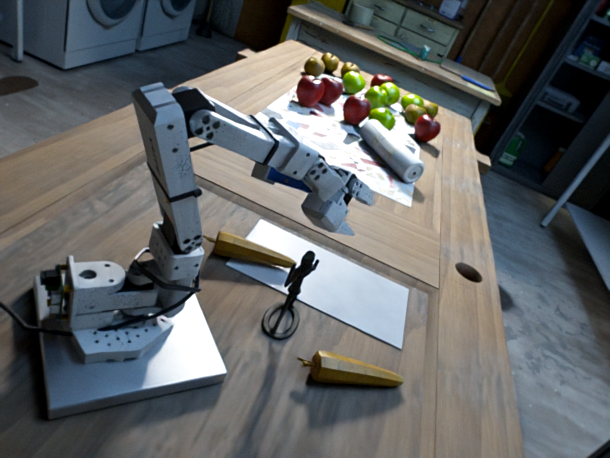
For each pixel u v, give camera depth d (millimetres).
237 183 802
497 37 3717
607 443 1492
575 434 1684
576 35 3275
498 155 3676
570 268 2846
